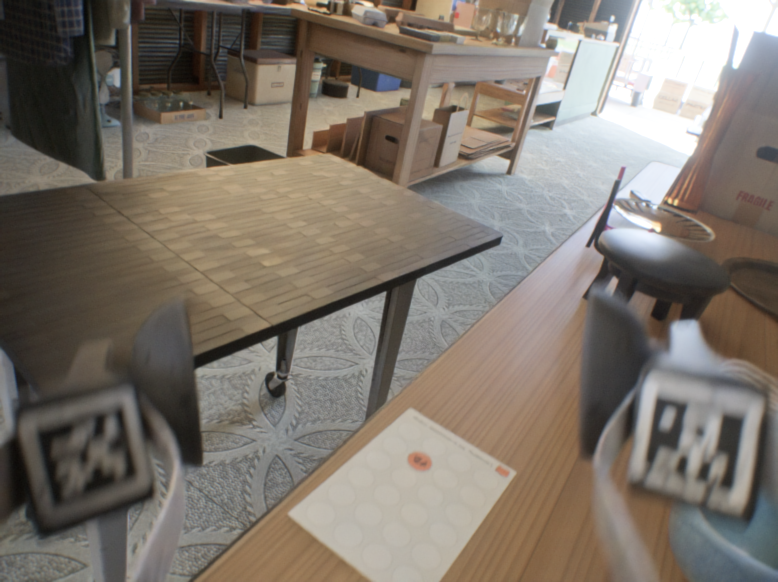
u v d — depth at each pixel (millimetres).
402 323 1173
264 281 740
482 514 398
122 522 798
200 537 1150
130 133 1759
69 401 93
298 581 330
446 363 553
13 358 540
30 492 88
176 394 114
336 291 753
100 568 816
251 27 4749
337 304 739
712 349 686
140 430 100
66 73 1413
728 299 836
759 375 583
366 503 387
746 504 87
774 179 1164
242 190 998
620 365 113
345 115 4692
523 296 712
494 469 439
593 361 112
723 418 89
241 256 787
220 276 729
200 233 824
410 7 6490
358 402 1608
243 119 3987
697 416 92
